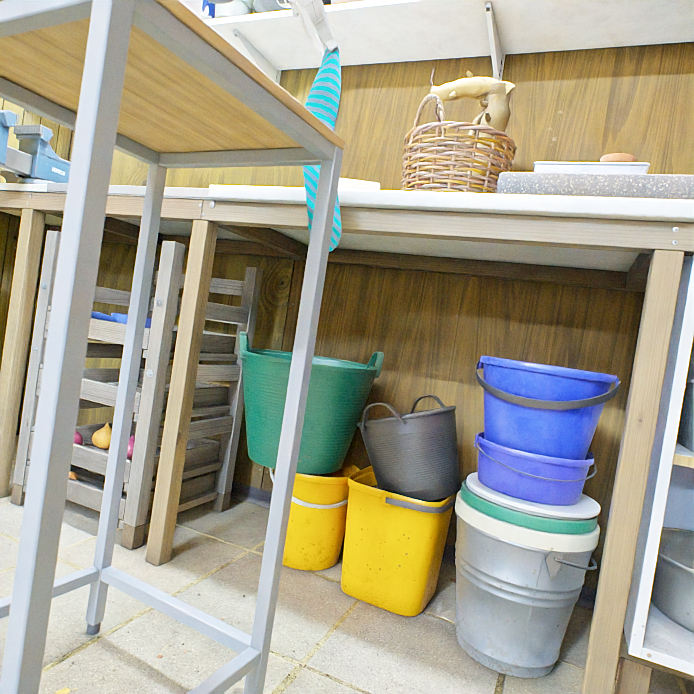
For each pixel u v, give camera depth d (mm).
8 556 1247
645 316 911
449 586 1436
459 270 1570
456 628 1165
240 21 1605
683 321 891
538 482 1055
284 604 1218
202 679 928
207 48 553
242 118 752
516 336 1544
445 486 1250
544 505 1055
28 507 467
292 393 817
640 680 963
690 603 966
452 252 1501
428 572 1255
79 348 471
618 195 955
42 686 855
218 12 1638
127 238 2089
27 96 762
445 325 1627
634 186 945
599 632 920
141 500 1371
